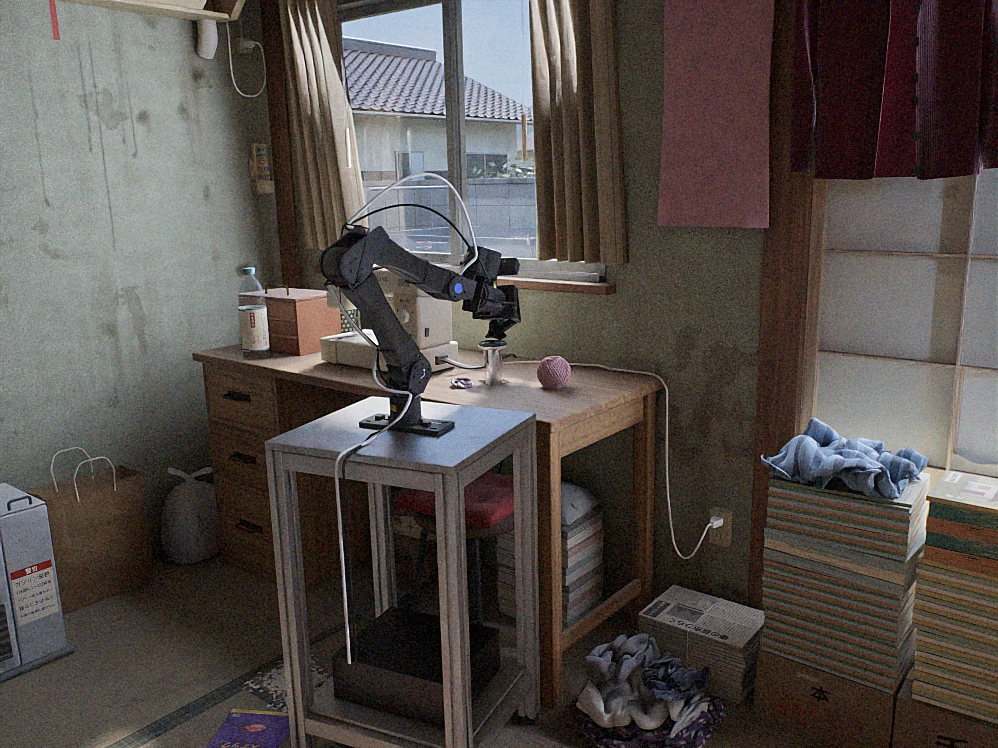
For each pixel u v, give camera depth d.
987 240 1.752
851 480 1.717
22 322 2.480
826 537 1.788
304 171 2.889
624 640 2.001
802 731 1.909
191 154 2.829
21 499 2.185
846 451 1.794
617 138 2.143
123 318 2.715
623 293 2.272
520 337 2.521
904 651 1.800
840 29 1.718
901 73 1.707
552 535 1.914
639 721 1.818
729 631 2.057
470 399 2.025
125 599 2.598
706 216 2.000
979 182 1.742
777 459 1.813
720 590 2.254
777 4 1.875
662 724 1.868
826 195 1.918
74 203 2.554
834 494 1.762
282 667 2.204
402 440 1.645
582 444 1.992
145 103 2.687
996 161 1.591
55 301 2.545
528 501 1.828
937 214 1.802
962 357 1.822
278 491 1.669
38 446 2.557
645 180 2.169
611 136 2.133
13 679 2.185
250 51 2.925
